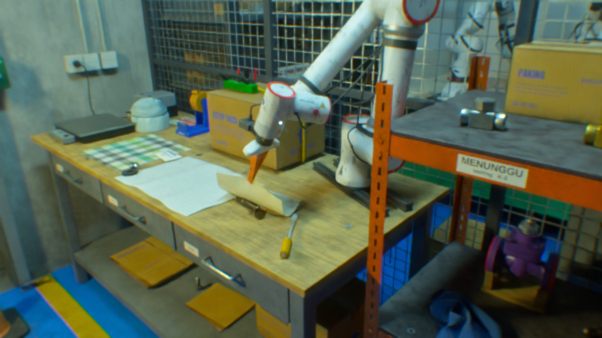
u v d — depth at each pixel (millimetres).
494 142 878
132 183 1576
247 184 1373
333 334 1490
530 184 797
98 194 1851
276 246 1178
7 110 2176
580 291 1286
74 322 2141
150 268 2153
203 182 1574
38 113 2282
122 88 2581
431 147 912
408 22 1167
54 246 2505
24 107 2228
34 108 2262
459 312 1180
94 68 2393
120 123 2140
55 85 2310
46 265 2497
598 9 2377
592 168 744
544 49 995
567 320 1174
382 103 992
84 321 2146
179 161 1778
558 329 1143
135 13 2533
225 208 1391
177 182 1580
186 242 1427
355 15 1305
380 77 1242
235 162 1771
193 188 1528
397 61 1211
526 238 1197
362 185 1441
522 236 1203
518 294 1258
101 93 2497
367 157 1306
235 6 2179
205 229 1268
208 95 1791
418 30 1181
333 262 1105
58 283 2433
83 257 2312
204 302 1944
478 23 2695
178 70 2791
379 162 1009
